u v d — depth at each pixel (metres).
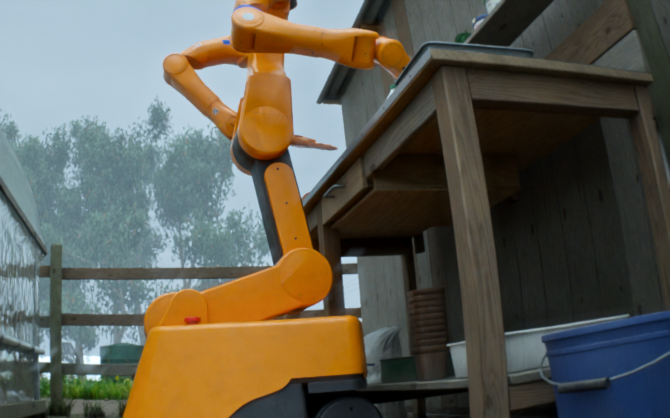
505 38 1.993
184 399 1.398
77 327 42.143
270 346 1.437
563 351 0.878
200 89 2.118
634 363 0.780
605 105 1.316
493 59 1.269
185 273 4.695
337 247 2.129
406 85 1.372
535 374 1.081
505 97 1.272
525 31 2.097
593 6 1.852
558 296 1.896
